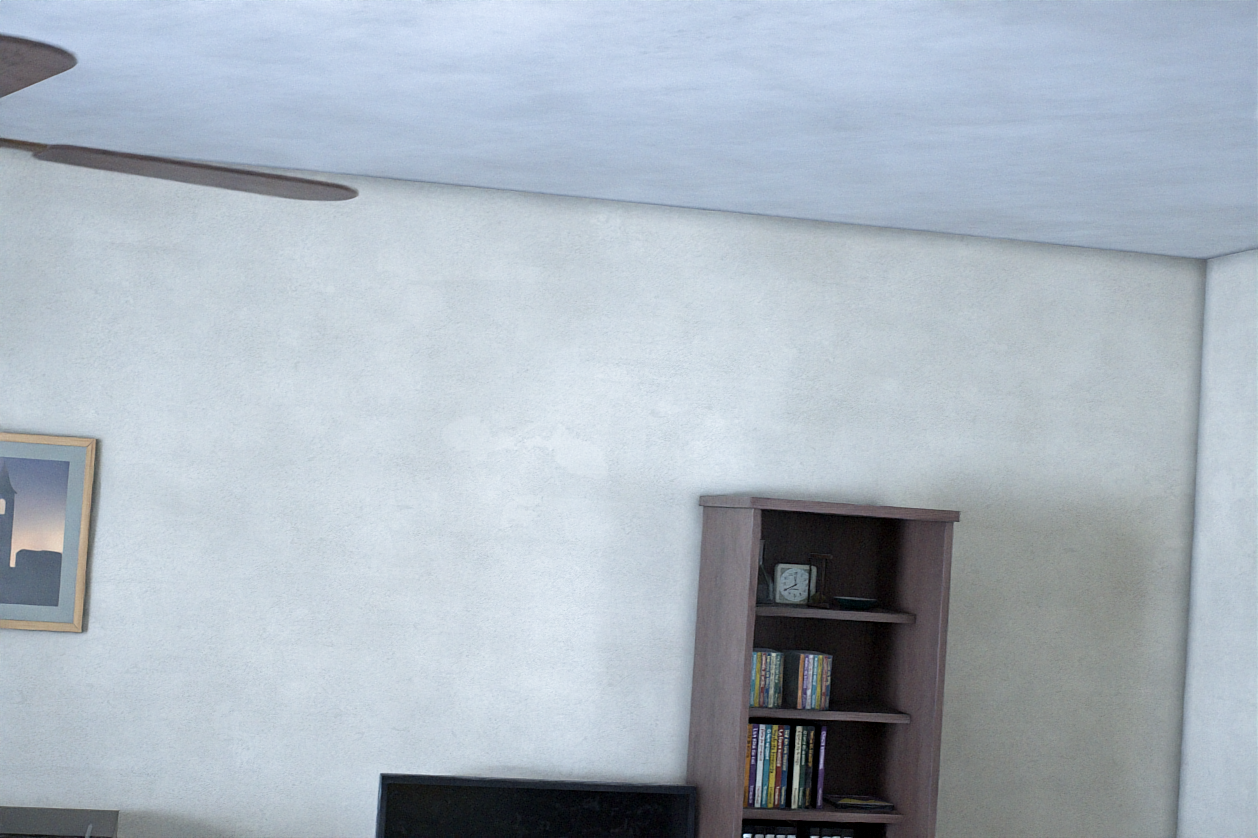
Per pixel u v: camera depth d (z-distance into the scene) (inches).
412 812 179.67
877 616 183.85
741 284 195.08
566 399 191.14
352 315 187.23
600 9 119.59
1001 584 199.58
